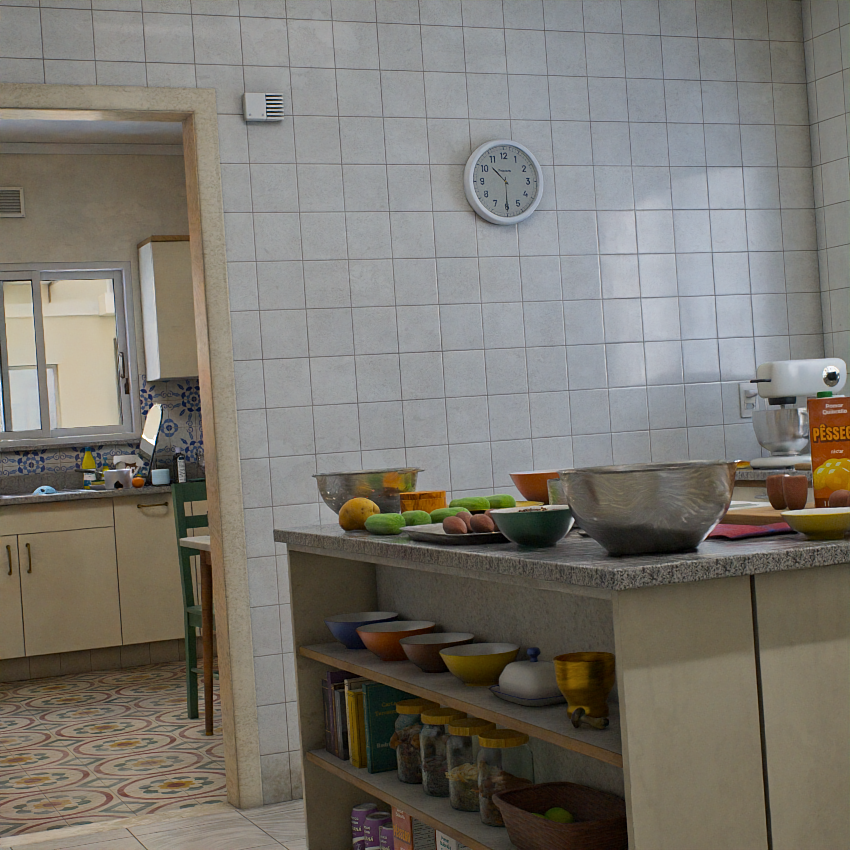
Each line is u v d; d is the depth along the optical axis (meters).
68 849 4.253
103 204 8.227
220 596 4.621
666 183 5.229
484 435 4.935
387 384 4.808
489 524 2.805
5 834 4.468
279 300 4.675
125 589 7.639
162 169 8.358
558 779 2.767
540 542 2.496
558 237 5.060
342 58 4.777
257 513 4.630
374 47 4.820
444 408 4.882
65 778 5.178
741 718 2.187
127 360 8.321
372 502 3.234
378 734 3.212
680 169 5.253
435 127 4.895
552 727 2.375
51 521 7.505
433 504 3.227
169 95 4.543
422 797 2.971
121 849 4.215
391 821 3.361
